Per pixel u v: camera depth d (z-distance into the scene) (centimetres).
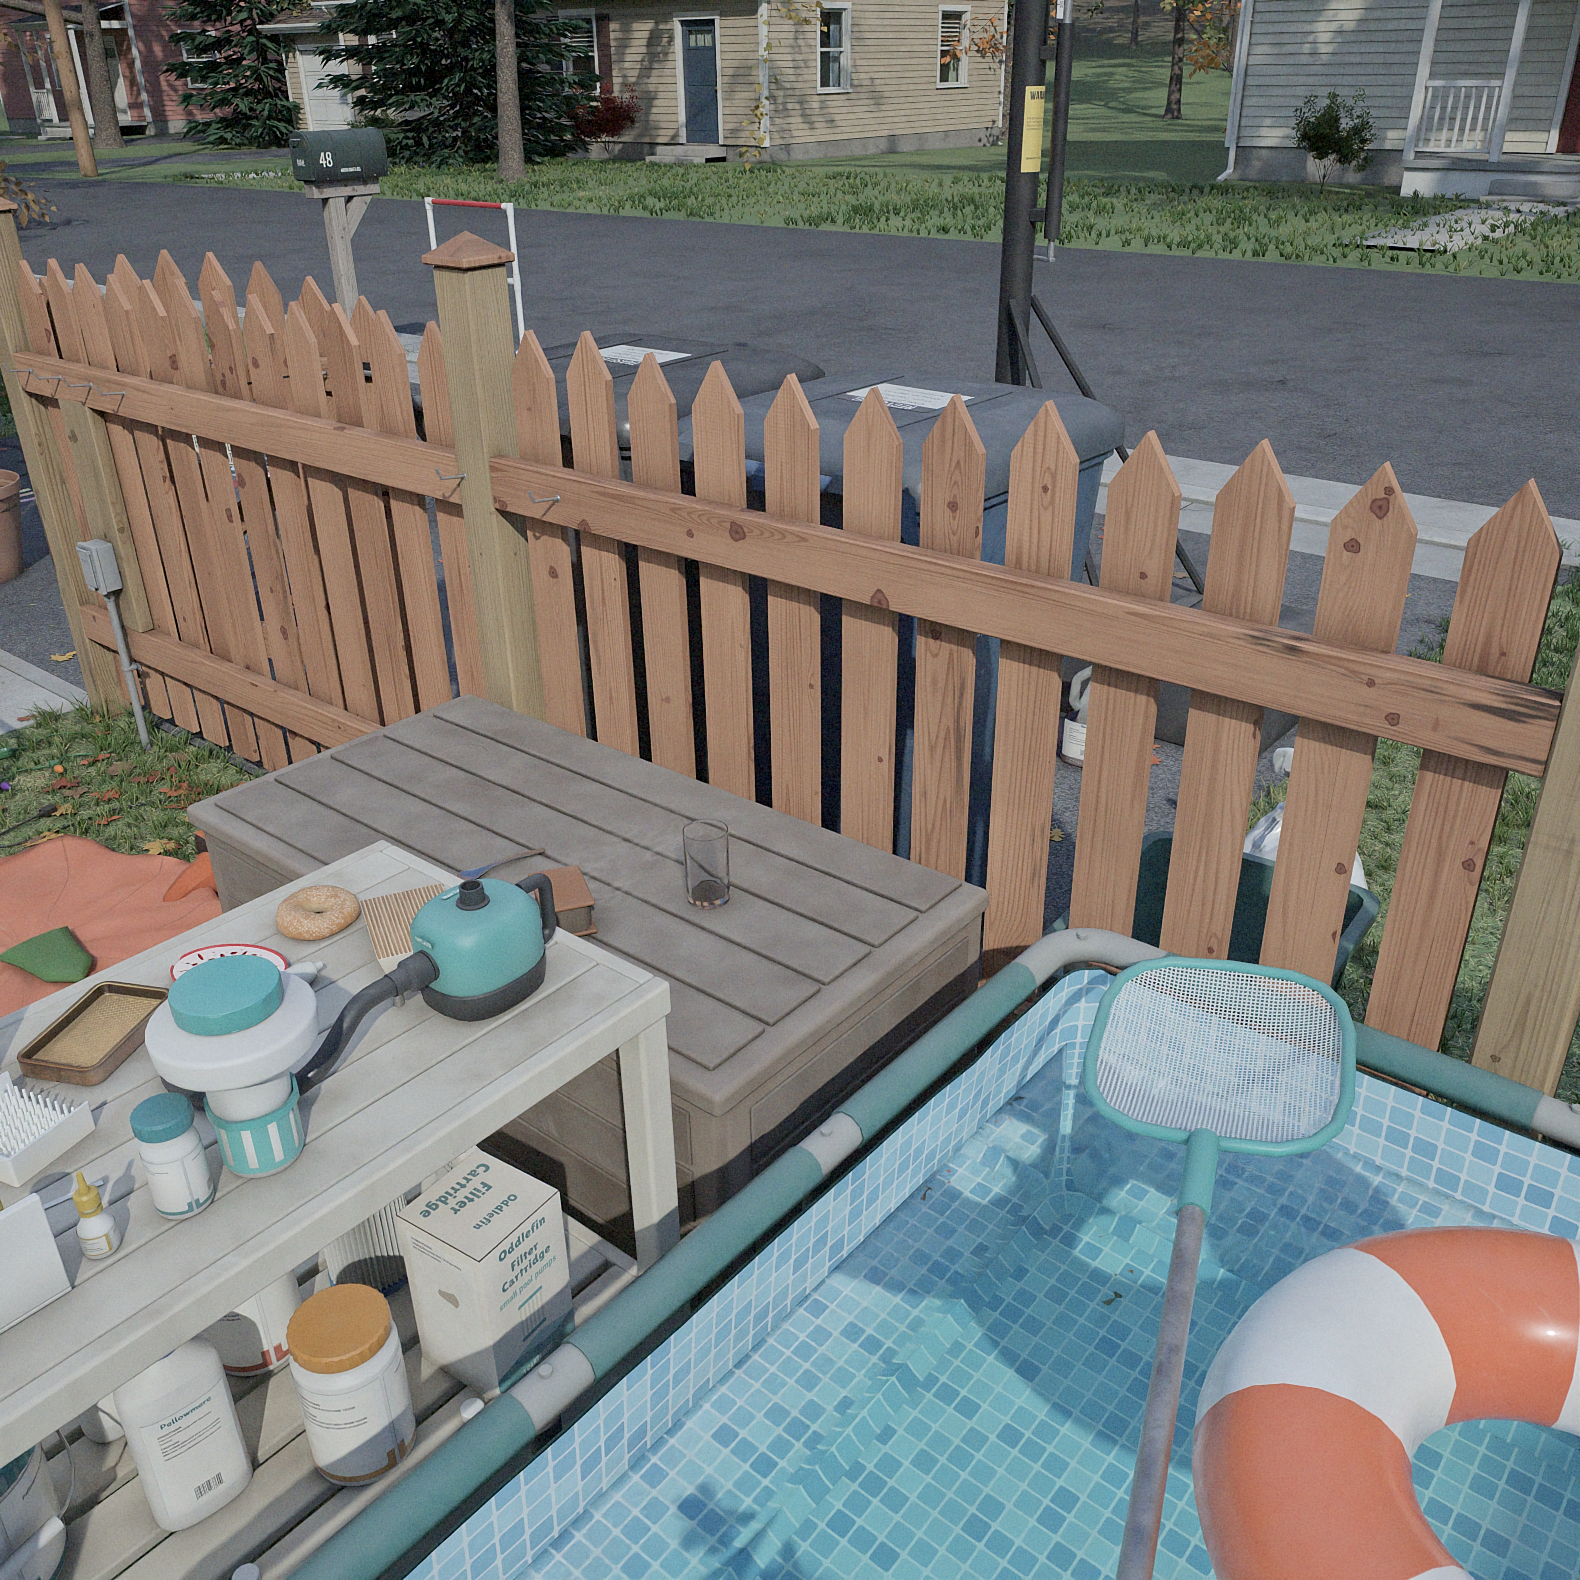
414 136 2390.0
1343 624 160.4
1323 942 177.0
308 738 328.2
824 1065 176.5
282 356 326.3
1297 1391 114.8
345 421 271.4
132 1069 134.1
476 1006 138.0
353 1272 164.7
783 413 201.3
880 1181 153.3
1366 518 154.4
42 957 272.5
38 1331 106.4
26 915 291.2
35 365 338.5
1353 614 159.2
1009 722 196.0
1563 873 151.1
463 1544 113.1
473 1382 154.3
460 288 230.0
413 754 237.9
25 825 336.4
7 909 291.6
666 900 195.3
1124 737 184.8
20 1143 123.2
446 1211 149.1
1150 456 167.9
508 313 236.6
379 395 261.2
